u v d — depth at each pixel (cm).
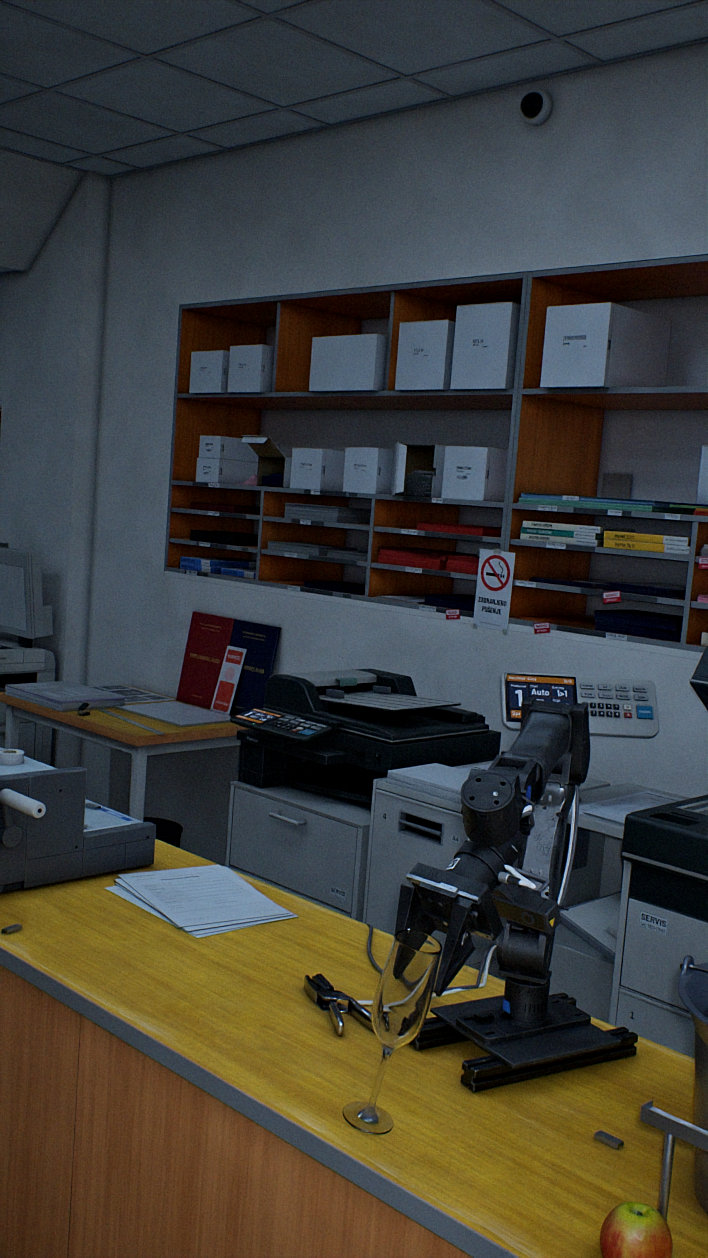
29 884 220.9
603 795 341.0
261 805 388.6
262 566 497.8
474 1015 168.0
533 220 398.0
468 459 419.3
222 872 238.7
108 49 397.9
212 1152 159.1
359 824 358.4
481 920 135.5
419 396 438.9
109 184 562.7
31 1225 191.2
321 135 465.9
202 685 514.1
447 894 133.8
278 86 421.4
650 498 424.9
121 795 567.4
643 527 427.1
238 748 507.8
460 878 135.9
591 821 312.3
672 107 362.2
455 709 401.9
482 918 135.1
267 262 488.9
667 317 418.9
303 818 375.0
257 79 415.9
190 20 368.1
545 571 424.1
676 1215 132.7
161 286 537.9
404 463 430.0
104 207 562.3
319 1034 170.8
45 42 395.8
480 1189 134.9
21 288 596.6
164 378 537.8
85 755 587.7
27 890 221.3
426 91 415.3
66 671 578.7
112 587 569.0
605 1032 169.7
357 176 453.0
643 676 373.1
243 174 497.9
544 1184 136.8
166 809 543.4
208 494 550.7
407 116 435.2
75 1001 178.9
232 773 510.9
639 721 323.9
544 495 399.4
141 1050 167.6
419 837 337.0
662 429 421.1
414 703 385.1
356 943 207.0
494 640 412.9
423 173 430.5
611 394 382.4
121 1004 175.8
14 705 503.0
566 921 304.8
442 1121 149.1
